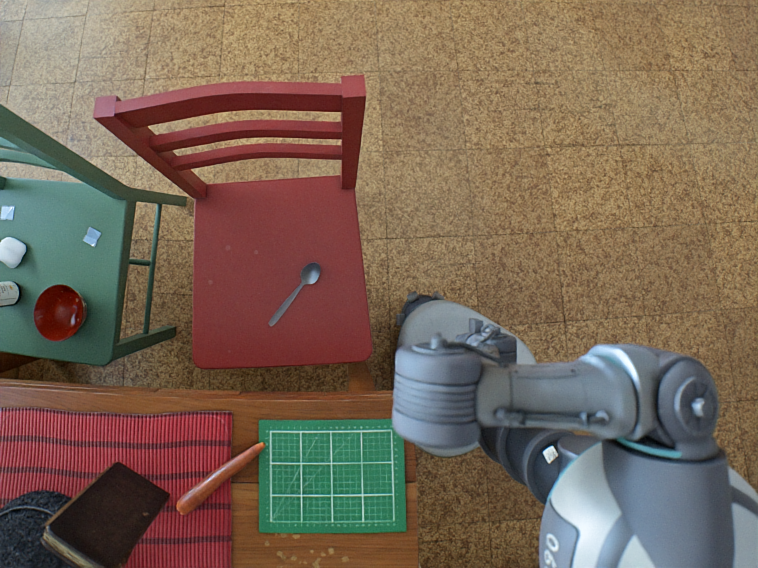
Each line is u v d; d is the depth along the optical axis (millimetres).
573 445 551
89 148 1613
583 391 378
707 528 334
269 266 1047
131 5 1768
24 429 695
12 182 1118
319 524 649
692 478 346
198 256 1057
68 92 1675
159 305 1460
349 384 950
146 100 637
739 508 360
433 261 1475
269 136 801
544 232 1487
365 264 1480
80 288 1043
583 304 1418
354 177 1001
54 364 1413
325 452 679
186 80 1671
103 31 1741
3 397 712
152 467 678
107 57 1709
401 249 1489
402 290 1454
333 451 679
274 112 1627
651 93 1606
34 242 1075
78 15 1766
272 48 1694
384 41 1689
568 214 1499
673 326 1386
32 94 1679
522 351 1154
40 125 1643
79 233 1078
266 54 1689
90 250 1067
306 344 999
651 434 381
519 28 1691
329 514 653
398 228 1507
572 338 1391
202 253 1059
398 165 1564
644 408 369
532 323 1410
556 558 394
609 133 1570
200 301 1030
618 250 1460
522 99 1614
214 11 1745
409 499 658
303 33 1707
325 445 681
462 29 1695
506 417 369
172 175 908
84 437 691
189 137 759
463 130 1590
